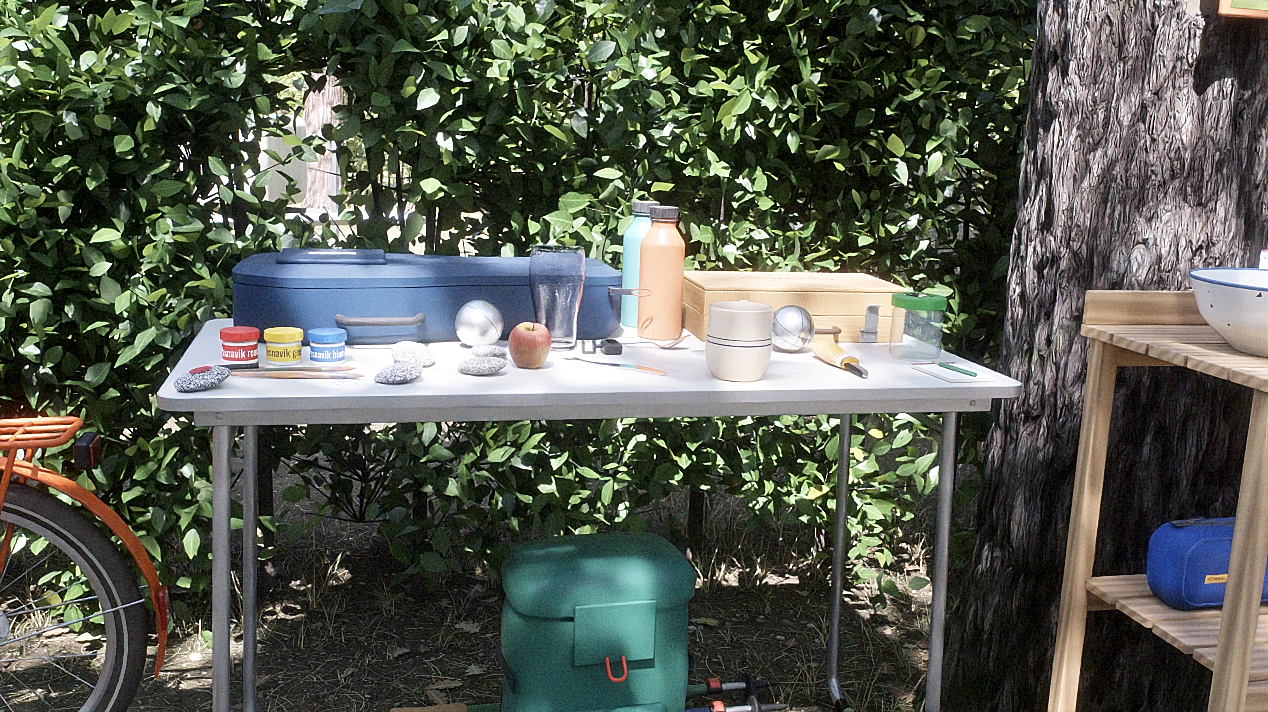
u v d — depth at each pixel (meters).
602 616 1.664
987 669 2.097
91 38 2.203
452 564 2.442
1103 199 1.901
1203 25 1.775
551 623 1.665
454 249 2.824
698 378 1.640
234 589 2.672
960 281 2.935
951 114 2.522
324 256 1.795
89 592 2.350
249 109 2.304
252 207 2.694
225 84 2.196
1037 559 2.018
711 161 2.430
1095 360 1.711
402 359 1.628
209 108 2.246
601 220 2.503
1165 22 1.810
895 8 2.372
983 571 2.114
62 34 2.232
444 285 1.792
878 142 2.521
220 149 2.276
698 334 1.930
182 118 2.204
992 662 2.092
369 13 2.121
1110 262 1.895
